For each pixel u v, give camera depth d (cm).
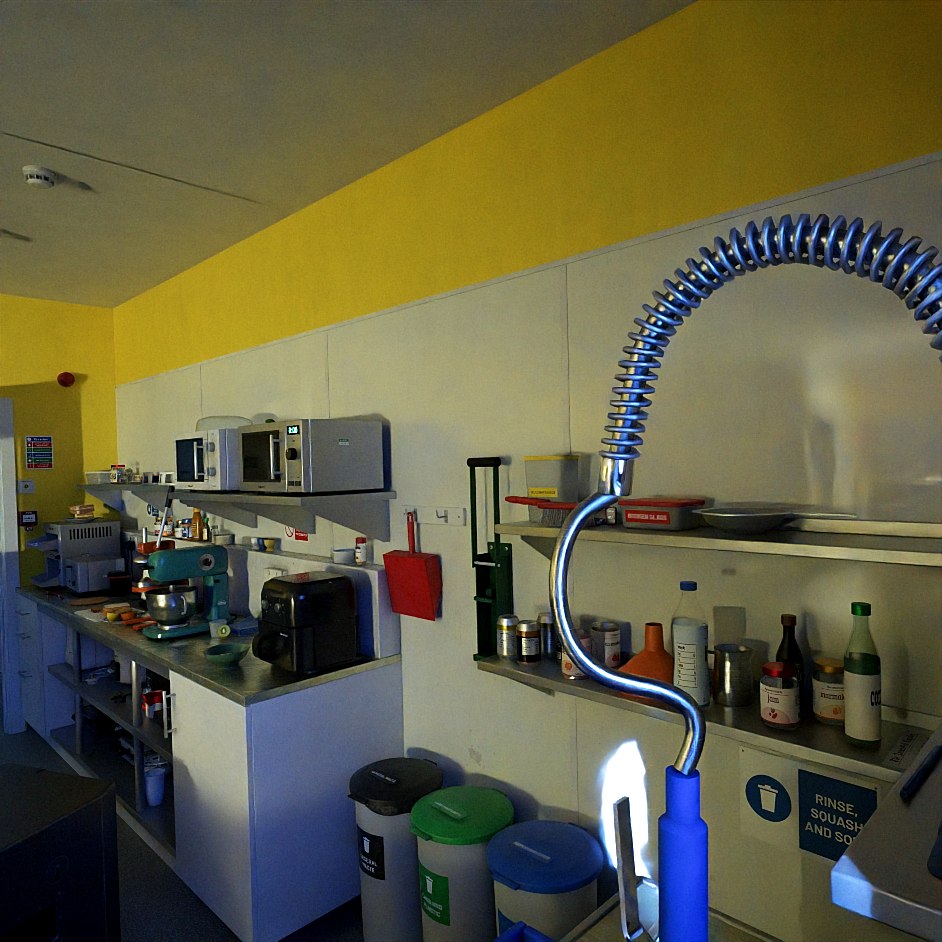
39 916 201.4
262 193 272.9
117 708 315.3
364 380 262.7
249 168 249.8
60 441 437.7
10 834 192.4
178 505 392.6
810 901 152.1
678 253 169.3
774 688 135.8
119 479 411.9
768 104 153.3
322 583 231.6
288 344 301.4
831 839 148.1
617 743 186.7
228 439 271.1
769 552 133.3
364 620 250.6
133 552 418.0
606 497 47.4
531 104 201.1
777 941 97.2
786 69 150.3
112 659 383.9
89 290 412.4
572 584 195.5
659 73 171.8
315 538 291.0
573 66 190.1
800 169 148.9
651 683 45.6
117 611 319.0
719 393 163.1
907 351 135.5
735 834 163.8
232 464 272.2
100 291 415.3
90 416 450.2
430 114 214.4
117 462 461.9
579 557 193.7
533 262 202.5
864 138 140.0
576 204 190.9
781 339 152.6
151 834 280.2
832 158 144.4
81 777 227.2
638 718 181.8
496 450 215.0
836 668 137.2
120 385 453.0
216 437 269.4
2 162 240.0
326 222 278.1
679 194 169.1
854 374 142.4
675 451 171.7
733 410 160.8
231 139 227.4
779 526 153.0
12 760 379.6
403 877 211.3
